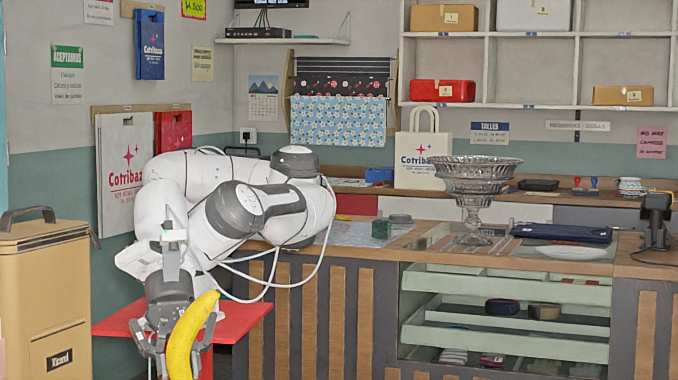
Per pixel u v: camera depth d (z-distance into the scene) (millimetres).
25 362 1614
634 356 2450
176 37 4363
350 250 2658
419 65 4659
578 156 4471
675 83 4291
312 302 2714
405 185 4328
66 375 1711
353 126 4666
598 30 4372
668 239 2846
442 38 4566
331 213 1840
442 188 4279
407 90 4537
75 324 1727
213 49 4738
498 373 2571
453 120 4643
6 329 1584
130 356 4112
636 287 2429
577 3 4140
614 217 4016
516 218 4150
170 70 4324
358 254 2651
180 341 1345
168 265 1411
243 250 2775
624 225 4006
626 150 4399
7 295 1577
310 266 2704
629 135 4387
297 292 2735
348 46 4773
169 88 4324
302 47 4852
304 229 1756
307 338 2732
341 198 4400
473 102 4575
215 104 4792
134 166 3956
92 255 3786
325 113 4705
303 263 2719
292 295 2741
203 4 4601
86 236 1750
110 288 3928
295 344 2755
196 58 4559
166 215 1377
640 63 4330
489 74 4356
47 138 3462
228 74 4922
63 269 1694
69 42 3562
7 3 3209
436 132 4387
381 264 2643
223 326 2090
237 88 4993
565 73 4441
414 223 3117
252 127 4990
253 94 4965
